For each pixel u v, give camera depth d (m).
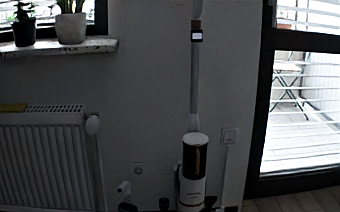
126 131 1.312
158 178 1.406
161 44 1.199
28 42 1.078
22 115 1.106
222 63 1.247
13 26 1.040
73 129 1.152
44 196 1.239
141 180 1.402
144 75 1.236
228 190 1.467
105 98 1.254
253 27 1.205
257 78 1.282
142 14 1.153
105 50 1.054
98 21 1.260
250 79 1.281
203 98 1.291
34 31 1.089
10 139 1.135
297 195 1.645
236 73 1.266
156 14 1.158
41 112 1.117
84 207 1.282
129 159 1.359
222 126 1.344
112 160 1.354
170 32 1.186
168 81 1.253
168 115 1.304
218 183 1.446
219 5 1.165
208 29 1.194
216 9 1.169
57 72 1.198
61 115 1.120
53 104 1.242
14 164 1.175
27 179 1.205
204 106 1.304
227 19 1.186
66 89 1.226
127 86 1.245
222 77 1.267
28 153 1.164
